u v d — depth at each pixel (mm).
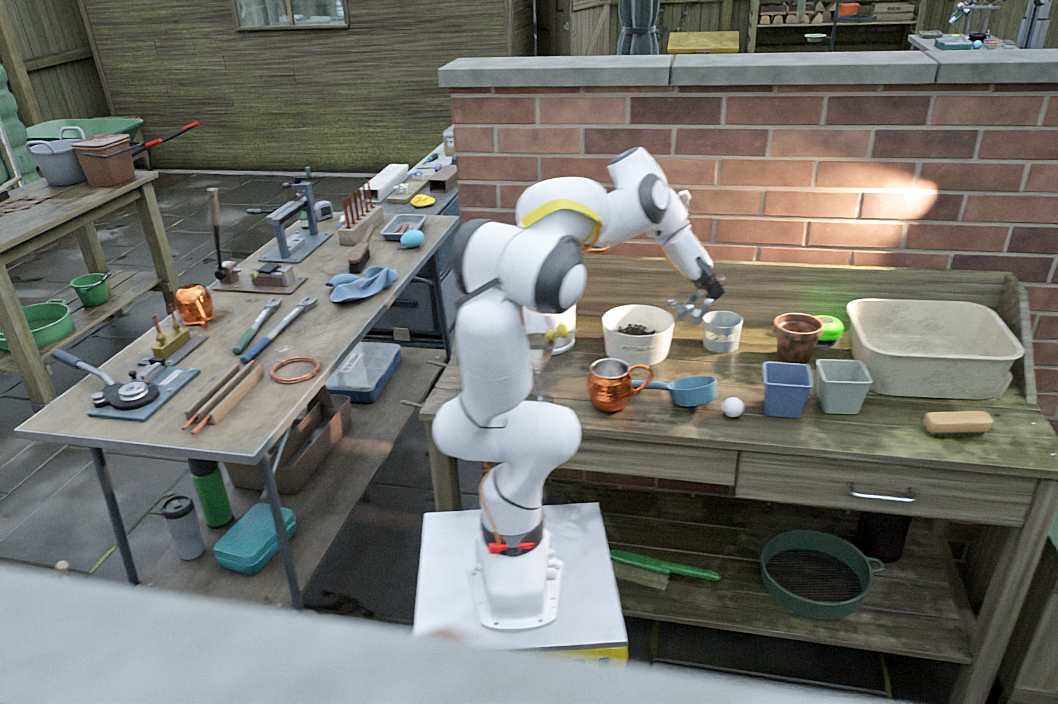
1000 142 1761
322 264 2551
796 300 1983
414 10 5822
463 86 1950
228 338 2117
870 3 8321
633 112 1911
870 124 1804
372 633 198
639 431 1645
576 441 1340
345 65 6145
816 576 2008
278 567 2131
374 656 192
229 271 2404
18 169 5205
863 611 1902
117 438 1718
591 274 2077
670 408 1716
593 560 1554
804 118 1830
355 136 6415
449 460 1827
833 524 2173
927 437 1578
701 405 1720
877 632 1846
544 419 1323
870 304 1866
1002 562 1653
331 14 9156
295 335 2113
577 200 1200
